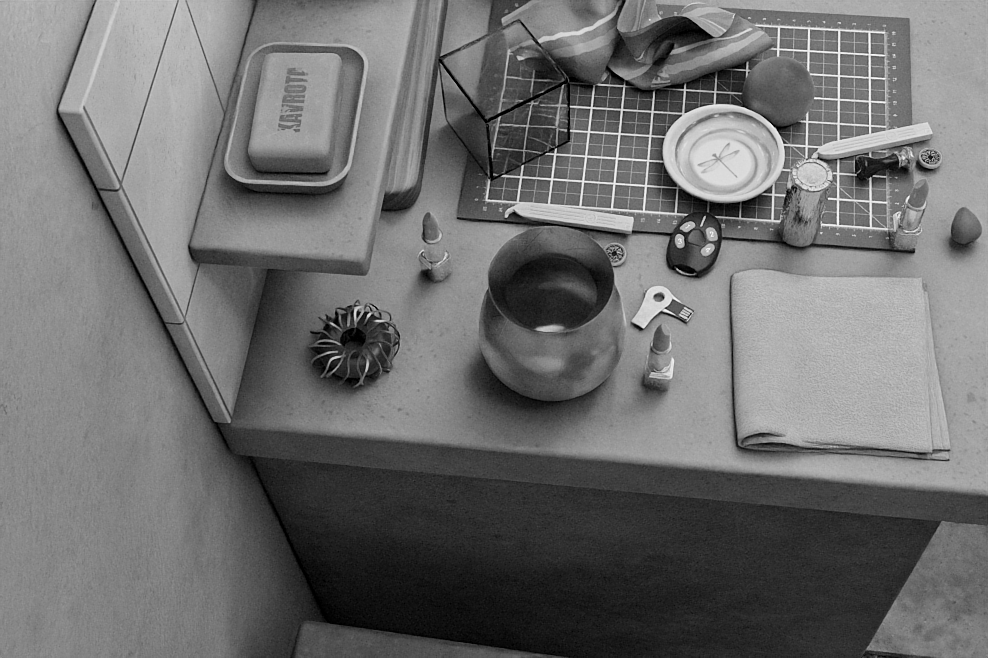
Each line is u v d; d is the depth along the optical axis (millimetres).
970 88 1175
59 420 782
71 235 777
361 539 1292
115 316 852
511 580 1337
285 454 1094
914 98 1173
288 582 1349
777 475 1016
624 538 1209
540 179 1150
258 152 915
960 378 1043
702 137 1150
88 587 845
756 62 1197
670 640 1432
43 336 752
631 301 1092
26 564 755
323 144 914
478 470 1074
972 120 1159
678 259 1096
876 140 1140
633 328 1080
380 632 1212
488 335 1000
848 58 1194
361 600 1447
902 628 1714
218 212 932
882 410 1025
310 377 1075
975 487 1000
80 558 829
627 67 1189
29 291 730
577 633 1450
